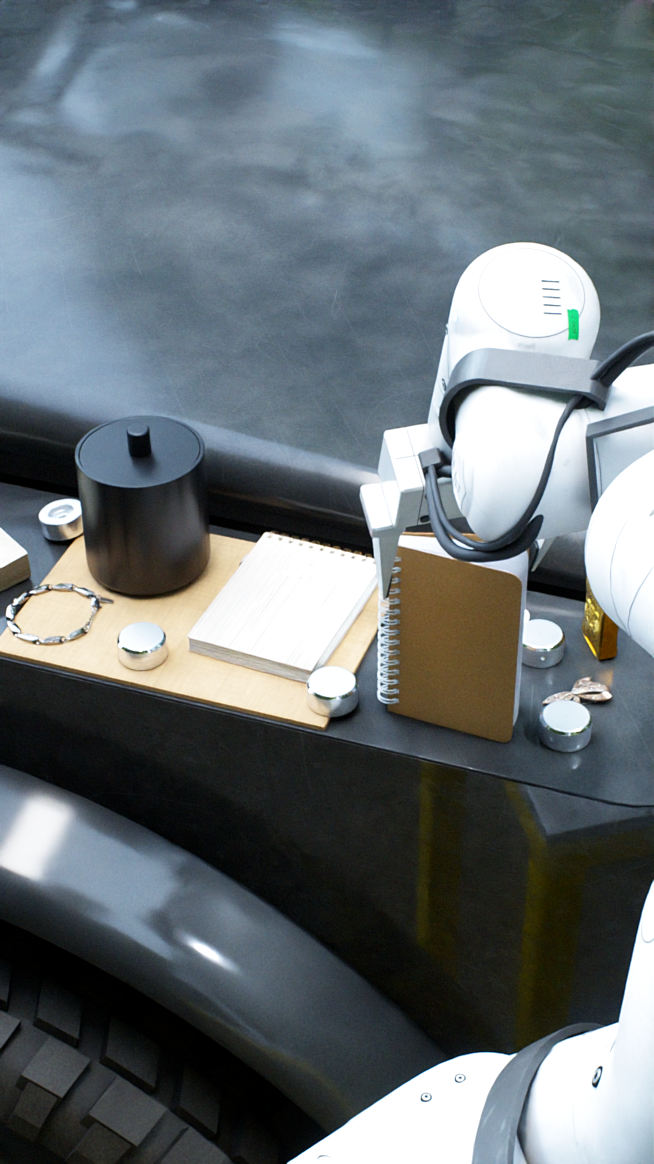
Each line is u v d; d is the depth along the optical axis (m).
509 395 0.890
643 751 1.230
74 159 1.719
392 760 1.237
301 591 1.337
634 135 1.849
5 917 1.330
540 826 1.227
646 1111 0.603
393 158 1.751
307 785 1.279
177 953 1.325
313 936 1.371
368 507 1.085
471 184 1.726
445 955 1.337
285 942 1.360
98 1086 1.384
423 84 1.887
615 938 1.267
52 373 1.470
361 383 1.478
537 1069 0.729
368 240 1.630
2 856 1.333
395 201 1.686
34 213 1.661
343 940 1.365
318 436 1.421
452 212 1.681
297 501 1.402
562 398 0.890
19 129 1.761
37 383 1.460
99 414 1.440
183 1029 1.434
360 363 1.500
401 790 1.251
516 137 1.813
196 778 1.313
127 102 1.816
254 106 1.823
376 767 1.246
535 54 1.981
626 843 1.210
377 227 1.648
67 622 1.334
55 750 1.347
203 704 1.270
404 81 1.890
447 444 1.006
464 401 0.909
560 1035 0.748
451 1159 0.704
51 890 1.324
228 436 1.421
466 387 0.909
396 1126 0.745
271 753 1.272
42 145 1.738
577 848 1.228
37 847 1.340
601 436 0.883
